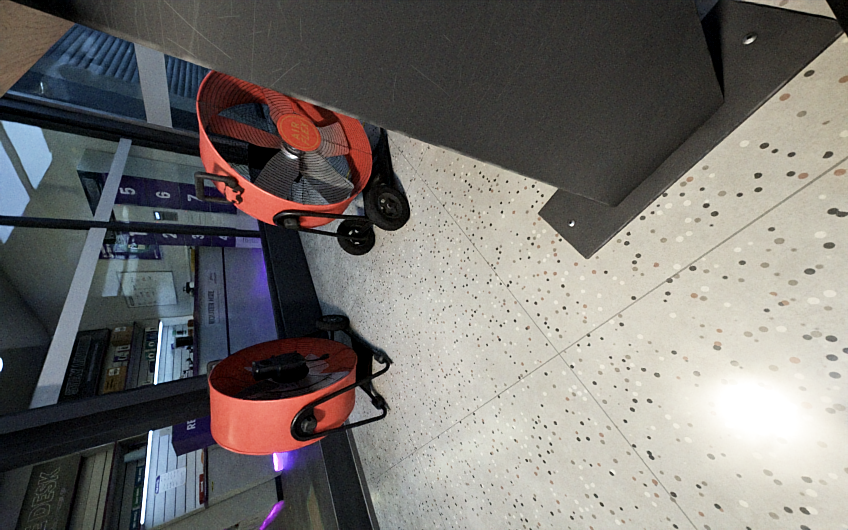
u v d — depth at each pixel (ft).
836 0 1.095
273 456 12.771
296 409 3.542
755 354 1.483
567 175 1.359
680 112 1.380
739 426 1.536
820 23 1.272
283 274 7.824
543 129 1.051
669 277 1.755
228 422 3.477
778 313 1.419
